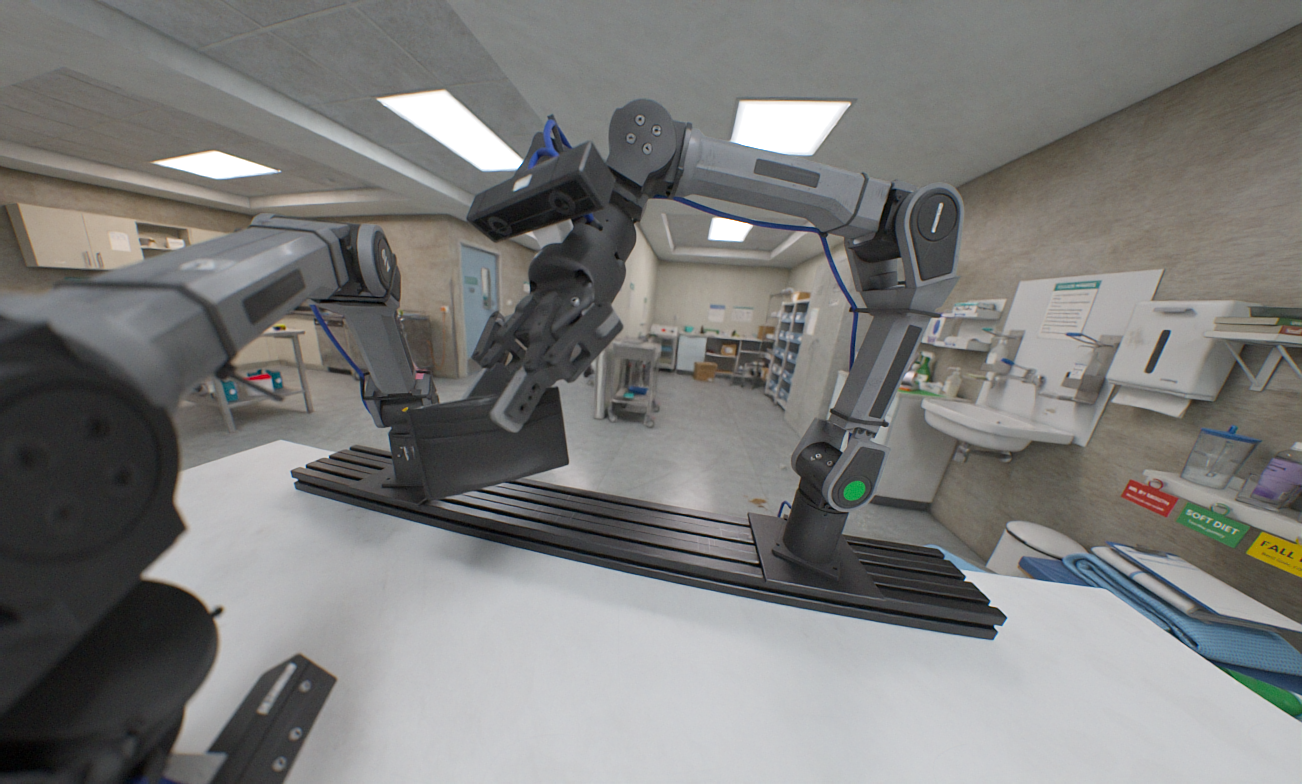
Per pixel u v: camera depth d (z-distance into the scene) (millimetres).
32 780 52
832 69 1282
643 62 1360
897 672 301
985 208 1903
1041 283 1519
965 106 1367
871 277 339
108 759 59
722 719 259
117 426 70
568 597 368
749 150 256
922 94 1342
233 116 1827
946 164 1887
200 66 1450
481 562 407
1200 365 868
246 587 329
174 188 3287
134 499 73
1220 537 727
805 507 379
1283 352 686
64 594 56
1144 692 271
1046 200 1515
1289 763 214
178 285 104
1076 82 1101
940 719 259
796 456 406
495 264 5379
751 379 6429
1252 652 642
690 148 252
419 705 249
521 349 241
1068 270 1395
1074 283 1358
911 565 400
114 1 1101
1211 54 864
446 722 240
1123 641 328
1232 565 795
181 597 99
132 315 88
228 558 362
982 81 1204
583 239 236
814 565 379
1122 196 1178
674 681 287
